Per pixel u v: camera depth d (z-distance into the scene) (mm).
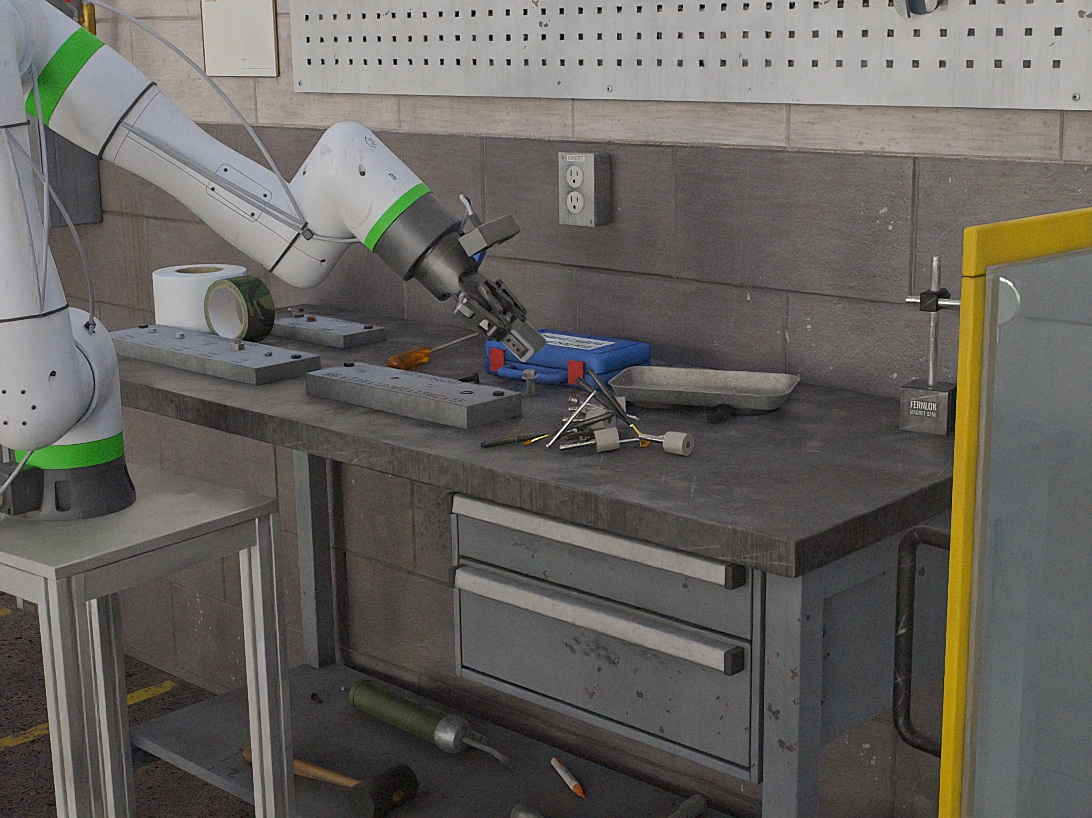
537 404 2164
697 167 2351
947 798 879
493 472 1853
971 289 815
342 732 2793
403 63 2705
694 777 2575
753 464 1852
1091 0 1888
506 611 1934
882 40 2084
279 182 2011
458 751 2688
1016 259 836
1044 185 1993
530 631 1911
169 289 2640
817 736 1695
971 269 812
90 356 1949
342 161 1921
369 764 2669
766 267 2299
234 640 3403
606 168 2452
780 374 2168
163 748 2743
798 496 1724
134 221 3381
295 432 2097
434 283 1938
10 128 1787
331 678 3026
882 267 2169
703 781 2564
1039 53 1943
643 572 1770
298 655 3254
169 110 1977
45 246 1813
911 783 2287
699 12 2273
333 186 1929
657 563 1722
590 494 1754
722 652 1686
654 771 2628
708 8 2261
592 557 1819
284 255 1998
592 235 2514
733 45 2244
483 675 1986
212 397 2238
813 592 1648
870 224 2170
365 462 2010
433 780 2609
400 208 1918
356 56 2782
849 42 2118
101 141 1957
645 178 2421
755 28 2214
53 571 1853
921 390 1972
